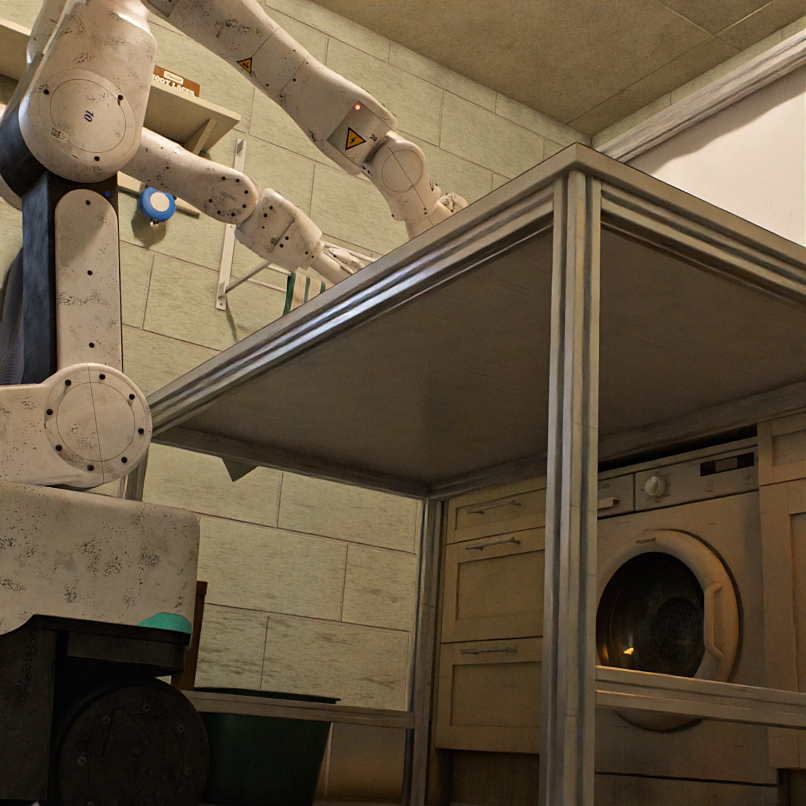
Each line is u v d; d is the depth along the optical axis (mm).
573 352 1107
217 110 2870
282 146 3230
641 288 1456
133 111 1510
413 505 3214
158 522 1219
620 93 3778
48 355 1419
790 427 2311
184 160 1716
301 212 1745
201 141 2943
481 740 2887
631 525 2664
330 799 2855
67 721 1139
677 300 1485
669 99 3744
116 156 1479
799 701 1180
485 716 2908
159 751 1181
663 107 3759
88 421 1374
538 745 2708
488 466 2388
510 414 2021
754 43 3473
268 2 3320
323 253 1764
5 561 1124
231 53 1411
